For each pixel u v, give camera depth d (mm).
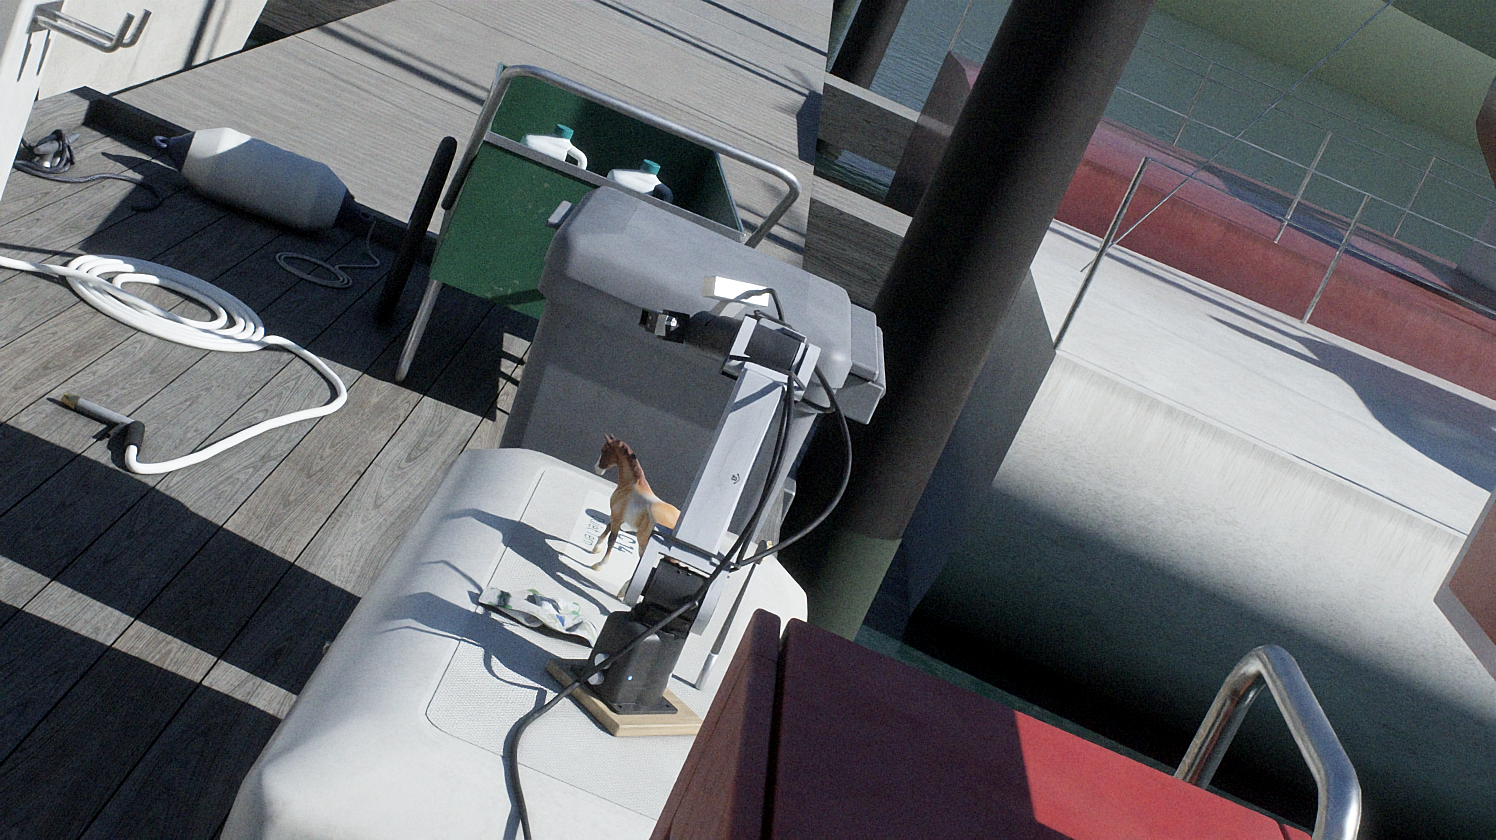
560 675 2237
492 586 2406
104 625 3279
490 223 4713
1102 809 784
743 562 2221
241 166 5624
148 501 3766
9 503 3534
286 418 4377
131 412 4114
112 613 3326
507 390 5227
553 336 3102
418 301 5627
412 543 2556
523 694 2178
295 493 4075
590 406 3128
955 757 772
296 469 4189
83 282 4637
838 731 749
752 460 2233
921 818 709
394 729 2004
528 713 2141
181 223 5401
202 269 5122
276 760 1953
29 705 2976
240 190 5639
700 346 2627
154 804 2874
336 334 5083
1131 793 811
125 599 3387
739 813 661
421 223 5045
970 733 800
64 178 5305
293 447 4293
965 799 740
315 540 3908
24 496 3582
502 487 2737
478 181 4683
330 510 4068
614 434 3138
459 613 2305
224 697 3225
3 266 4574
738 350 2278
